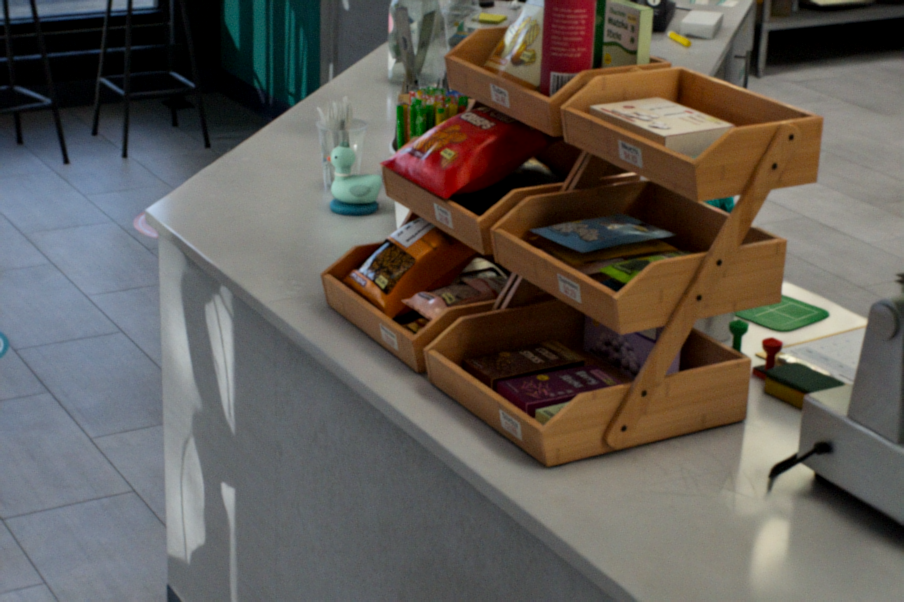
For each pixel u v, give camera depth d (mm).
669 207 2498
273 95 6909
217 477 3083
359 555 2608
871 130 7107
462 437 2300
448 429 2322
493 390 2398
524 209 2434
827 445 2160
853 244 5766
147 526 3835
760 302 2313
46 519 3850
